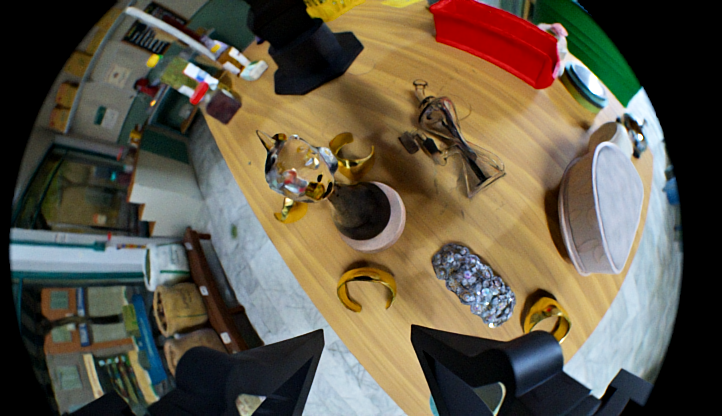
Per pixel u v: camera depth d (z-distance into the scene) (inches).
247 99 14.44
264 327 53.26
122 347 194.89
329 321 10.07
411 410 8.06
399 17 8.68
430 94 8.22
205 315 47.80
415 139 8.60
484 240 7.34
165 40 18.66
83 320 52.13
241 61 13.90
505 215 6.95
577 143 4.72
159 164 55.67
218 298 50.23
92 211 143.65
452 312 7.77
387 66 9.17
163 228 61.77
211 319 48.50
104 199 158.02
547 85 4.52
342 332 9.77
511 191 6.80
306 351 3.09
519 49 4.02
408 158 8.74
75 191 94.30
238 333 47.43
